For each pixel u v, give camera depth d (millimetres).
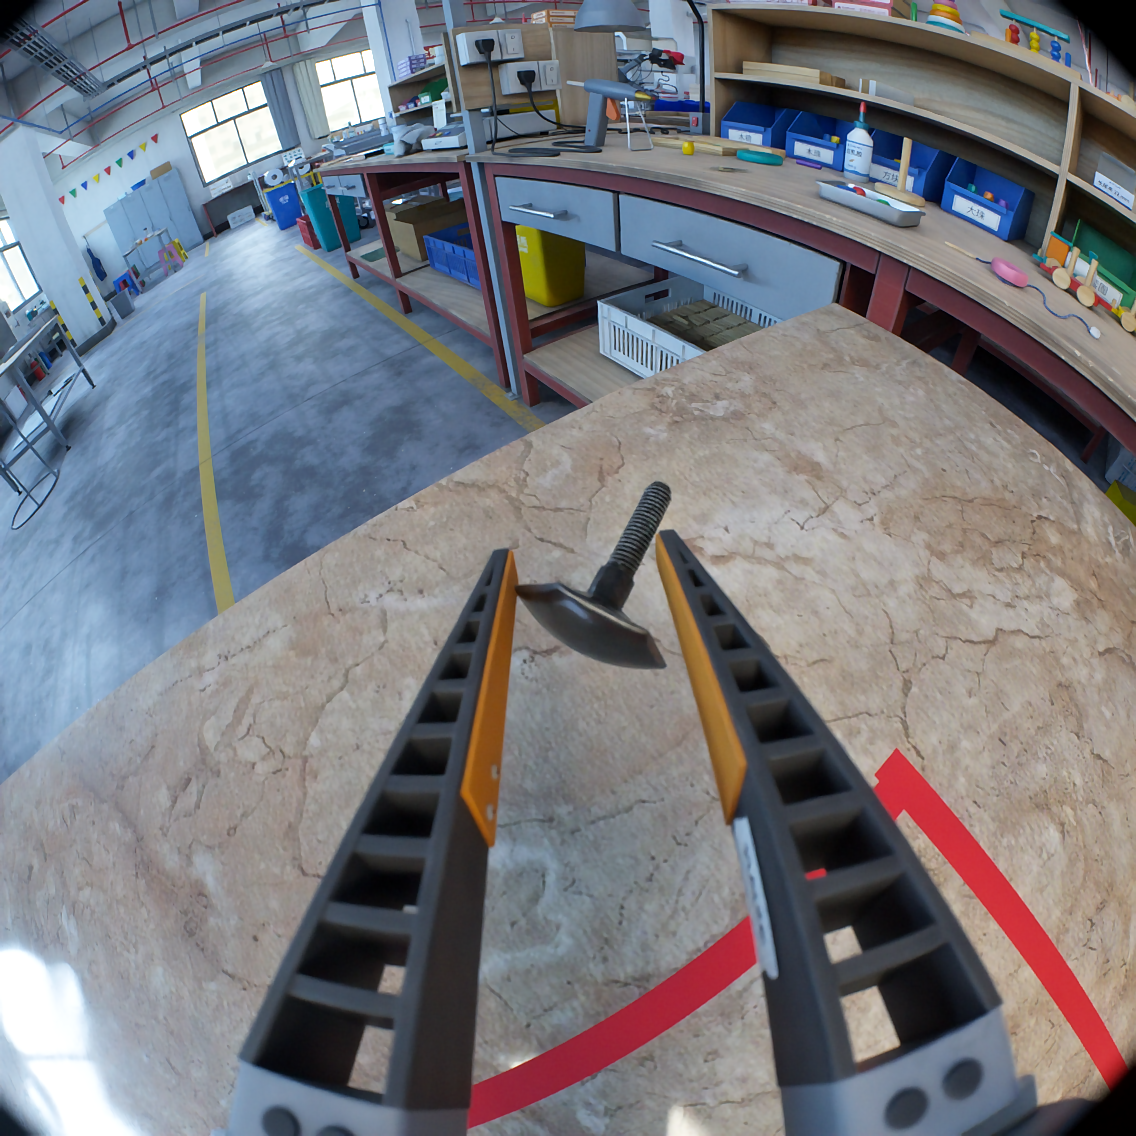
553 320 1478
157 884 157
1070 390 276
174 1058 100
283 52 4695
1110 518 217
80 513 1581
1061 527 220
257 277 3221
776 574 229
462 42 631
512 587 118
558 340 1364
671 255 673
